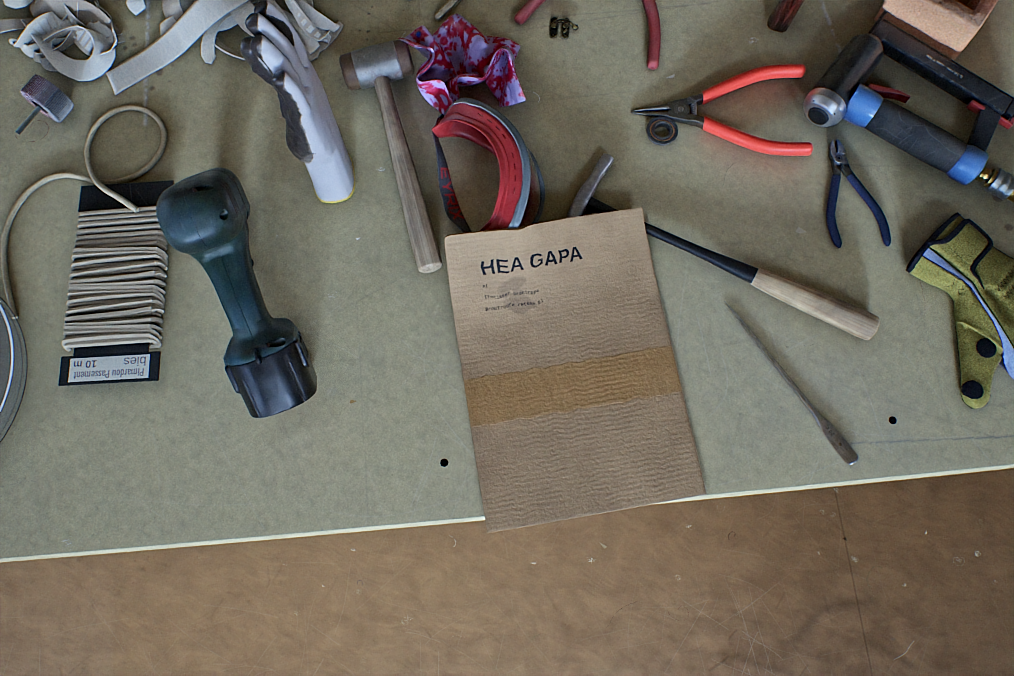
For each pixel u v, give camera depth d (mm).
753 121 910
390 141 879
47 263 865
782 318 839
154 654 1503
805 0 959
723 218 874
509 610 1522
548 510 778
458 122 885
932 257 833
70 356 817
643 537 1561
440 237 870
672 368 819
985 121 881
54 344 838
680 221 873
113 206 868
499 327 830
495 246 813
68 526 781
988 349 809
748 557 1547
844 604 1519
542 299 835
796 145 873
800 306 827
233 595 1535
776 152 879
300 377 755
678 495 781
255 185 891
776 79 926
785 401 812
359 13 959
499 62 902
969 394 799
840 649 1495
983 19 870
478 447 797
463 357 824
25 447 805
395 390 820
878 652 1493
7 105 926
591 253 843
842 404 811
